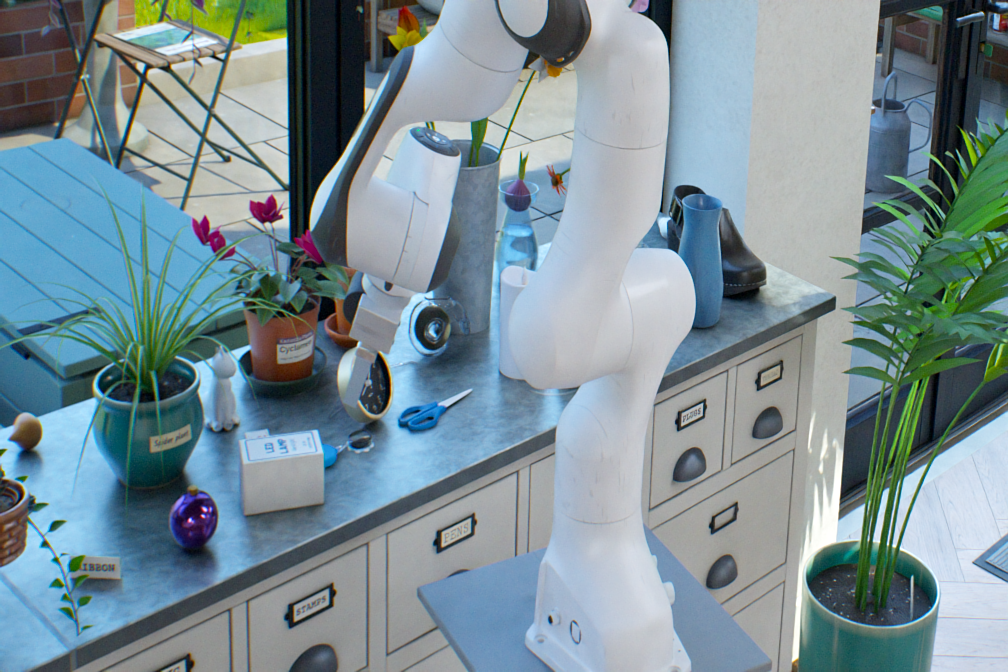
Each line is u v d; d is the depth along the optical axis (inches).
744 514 111.23
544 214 226.66
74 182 153.06
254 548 77.84
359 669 85.29
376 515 82.23
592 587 73.49
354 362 88.31
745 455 109.83
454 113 72.77
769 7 118.51
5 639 69.74
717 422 106.40
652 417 100.65
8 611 71.48
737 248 111.48
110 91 227.79
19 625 70.69
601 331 70.71
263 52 265.55
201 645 76.48
